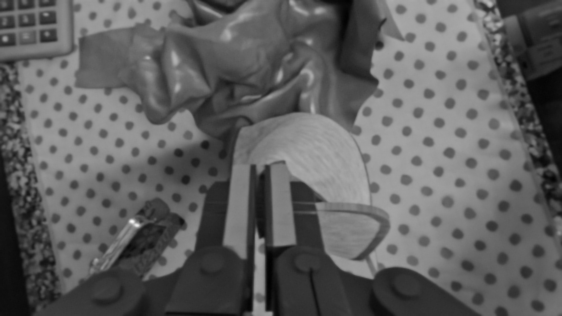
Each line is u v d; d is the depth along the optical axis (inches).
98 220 14.06
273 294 3.17
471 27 12.84
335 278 2.91
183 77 11.21
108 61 14.39
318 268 2.99
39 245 14.32
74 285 13.95
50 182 14.46
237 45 10.57
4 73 15.19
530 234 12.02
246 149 12.15
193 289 2.79
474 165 12.42
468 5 12.91
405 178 12.68
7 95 15.08
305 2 11.92
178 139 13.91
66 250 14.12
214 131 13.30
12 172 14.75
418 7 13.14
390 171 12.77
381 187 12.76
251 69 11.07
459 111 12.64
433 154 12.63
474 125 12.54
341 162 8.10
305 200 4.08
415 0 13.18
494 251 12.11
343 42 12.48
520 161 12.25
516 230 12.08
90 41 14.52
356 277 3.18
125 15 14.66
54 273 14.14
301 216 3.85
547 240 11.94
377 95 13.06
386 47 13.17
